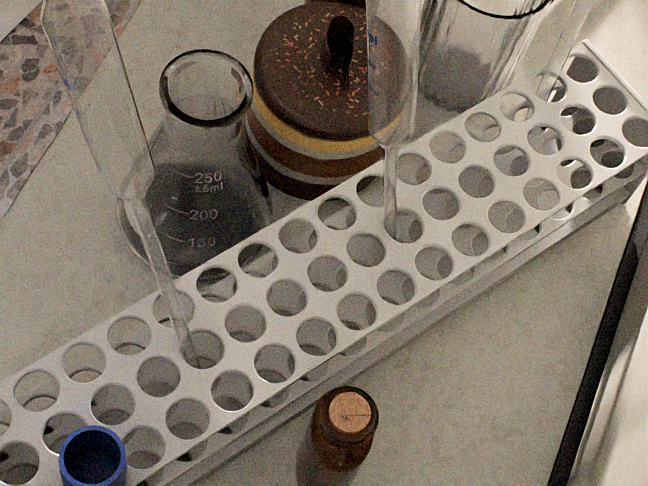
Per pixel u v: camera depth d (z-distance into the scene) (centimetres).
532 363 66.4
